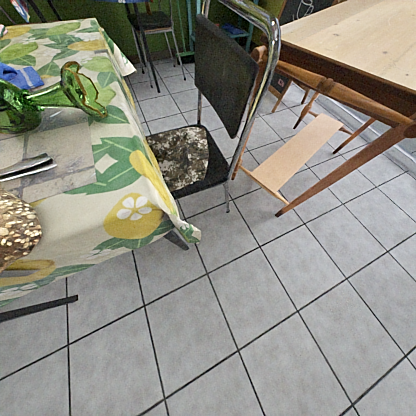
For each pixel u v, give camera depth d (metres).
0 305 0.230
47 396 0.601
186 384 0.625
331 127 1.082
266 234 0.923
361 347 0.692
